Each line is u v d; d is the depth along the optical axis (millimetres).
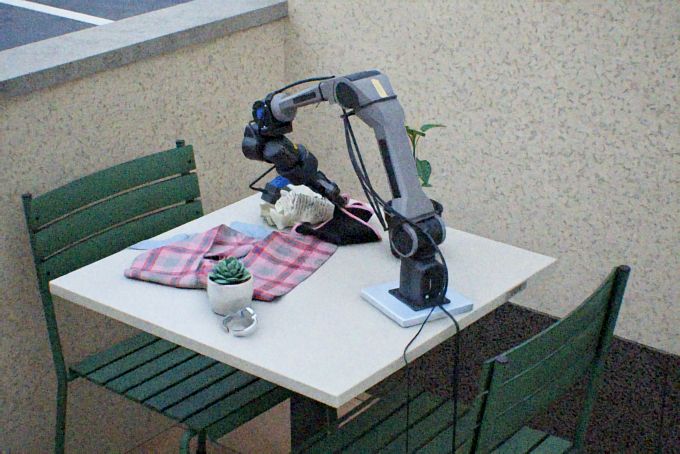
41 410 3230
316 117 3604
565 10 3052
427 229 2489
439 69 3313
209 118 3440
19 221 3036
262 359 2380
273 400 2866
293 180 2792
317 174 2801
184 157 3157
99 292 2621
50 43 3154
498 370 2211
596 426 3331
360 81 2506
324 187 2833
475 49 3231
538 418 3434
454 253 2796
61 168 3095
